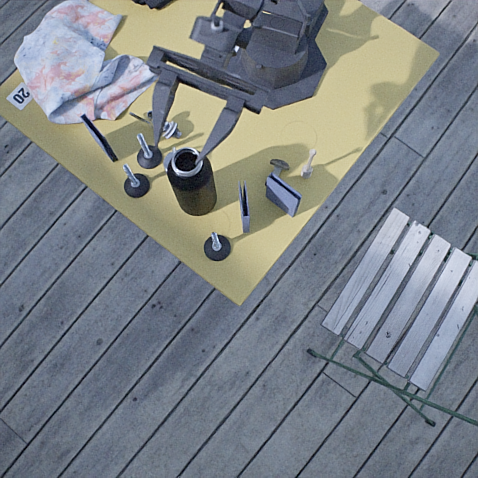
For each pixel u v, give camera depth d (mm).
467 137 1811
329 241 1722
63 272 1718
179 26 1078
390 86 1039
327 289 1713
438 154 1795
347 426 1578
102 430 1580
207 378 1619
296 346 1640
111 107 1023
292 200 889
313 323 1657
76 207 1758
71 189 1774
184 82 632
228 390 1609
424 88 1859
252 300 1677
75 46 1022
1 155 1810
